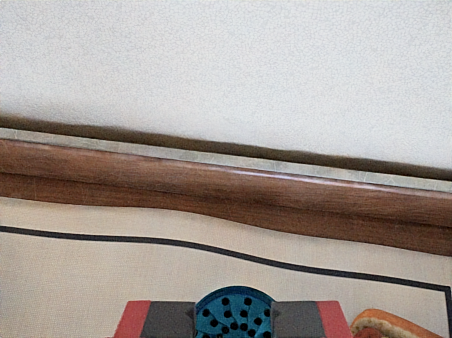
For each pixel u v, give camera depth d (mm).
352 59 283
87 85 328
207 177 363
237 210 386
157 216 380
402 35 265
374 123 328
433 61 278
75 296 347
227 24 272
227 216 383
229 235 375
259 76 303
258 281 358
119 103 340
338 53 281
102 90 330
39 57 311
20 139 355
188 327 103
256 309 313
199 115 341
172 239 371
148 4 267
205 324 307
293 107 323
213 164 353
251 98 321
